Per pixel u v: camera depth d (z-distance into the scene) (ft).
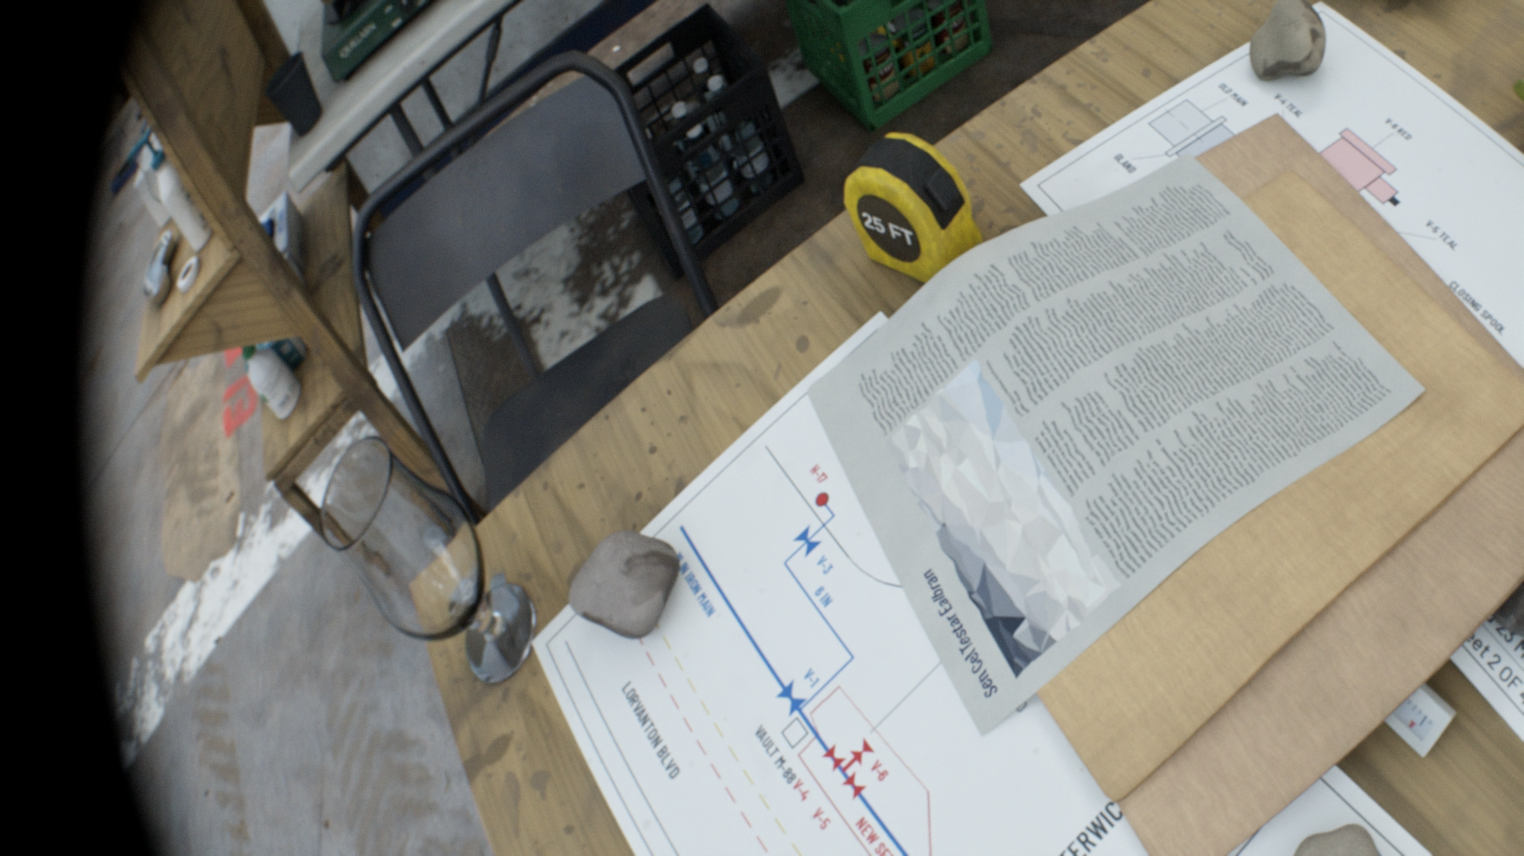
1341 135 2.030
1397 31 2.224
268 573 4.837
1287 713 1.347
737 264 5.889
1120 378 1.618
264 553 4.928
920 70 6.636
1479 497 1.491
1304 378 1.657
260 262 3.038
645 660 1.496
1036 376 1.637
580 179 3.339
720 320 1.879
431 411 5.482
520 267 6.107
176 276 2.886
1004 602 1.498
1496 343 1.710
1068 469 1.555
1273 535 1.453
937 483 1.616
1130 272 1.775
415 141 3.935
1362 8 2.277
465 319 5.902
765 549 1.599
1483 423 1.583
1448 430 1.579
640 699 1.459
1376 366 1.666
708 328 1.870
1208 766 1.340
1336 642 1.376
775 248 5.931
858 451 1.682
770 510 1.639
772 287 1.913
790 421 1.734
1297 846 1.302
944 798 1.368
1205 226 1.868
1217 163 1.982
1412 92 2.098
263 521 5.082
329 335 3.548
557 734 1.427
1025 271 1.771
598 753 1.407
